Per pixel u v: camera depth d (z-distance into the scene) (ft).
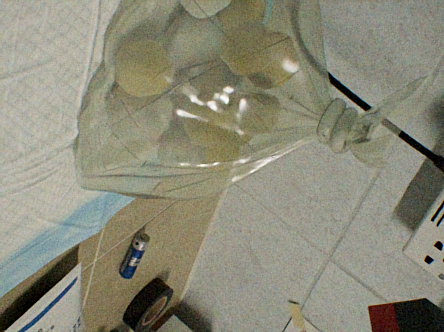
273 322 3.218
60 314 2.219
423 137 2.412
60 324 2.249
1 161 1.599
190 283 3.430
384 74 2.394
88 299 2.564
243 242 3.109
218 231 3.168
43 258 2.064
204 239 3.200
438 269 2.473
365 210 2.673
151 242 2.716
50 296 2.149
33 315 2.125
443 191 2.335
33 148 1.667
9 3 1.321
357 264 2.805
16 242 1.877
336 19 2.407
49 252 2.072
